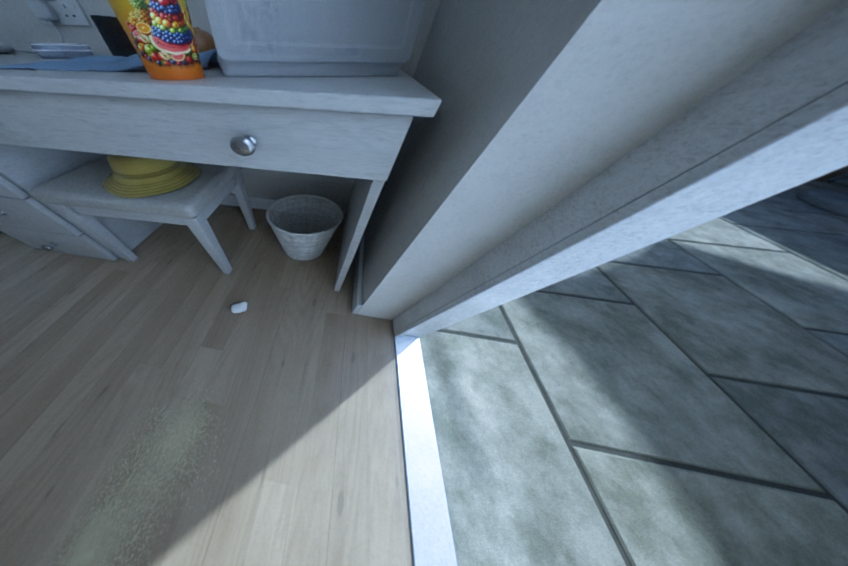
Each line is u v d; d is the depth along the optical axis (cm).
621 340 65.9
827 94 11.6
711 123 15.2
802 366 61.5
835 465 46.6
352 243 50.9
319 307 71.8
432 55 44.7
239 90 24.4
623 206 19.1
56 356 59.0
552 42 15.9
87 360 58.5
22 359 58.3
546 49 16.3
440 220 30.0
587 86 16.2
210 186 57.7
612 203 19.8
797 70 12.6
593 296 77.5
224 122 29.4
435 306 45.8
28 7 60.3
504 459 46.2
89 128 34.1
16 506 40.1
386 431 49.1
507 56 20.7
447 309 41.5
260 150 32.1
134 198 51.7
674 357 62.5
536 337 66.0
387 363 59.6
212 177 60.5
